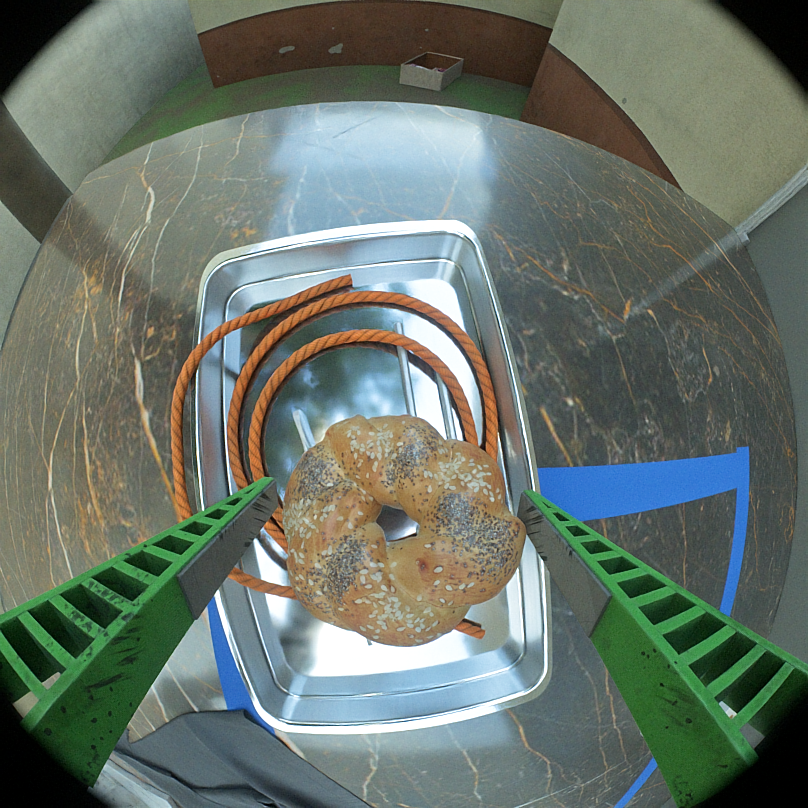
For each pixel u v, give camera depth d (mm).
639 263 250
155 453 182
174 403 156
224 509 79
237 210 231
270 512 101
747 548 190
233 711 136
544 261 236
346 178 244
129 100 1250
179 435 158
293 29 1201
